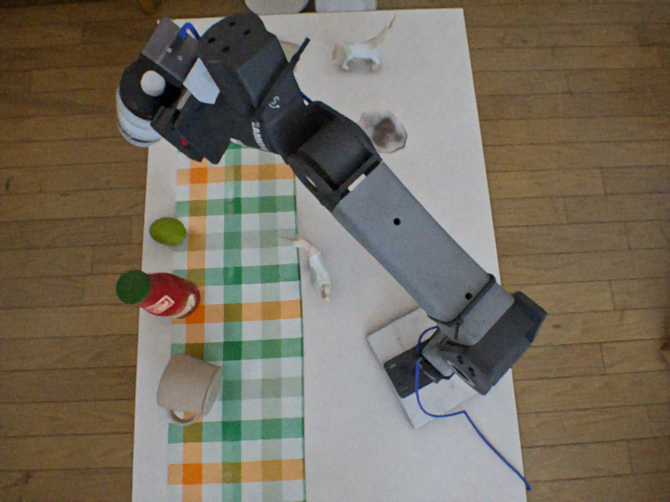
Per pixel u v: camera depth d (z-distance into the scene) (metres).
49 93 1.760
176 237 0.814
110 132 1.720
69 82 1.772
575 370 1.519
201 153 0.447
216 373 0.735
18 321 1.551
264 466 0.768
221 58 0.319
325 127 0.361
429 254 0.357
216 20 0.977
